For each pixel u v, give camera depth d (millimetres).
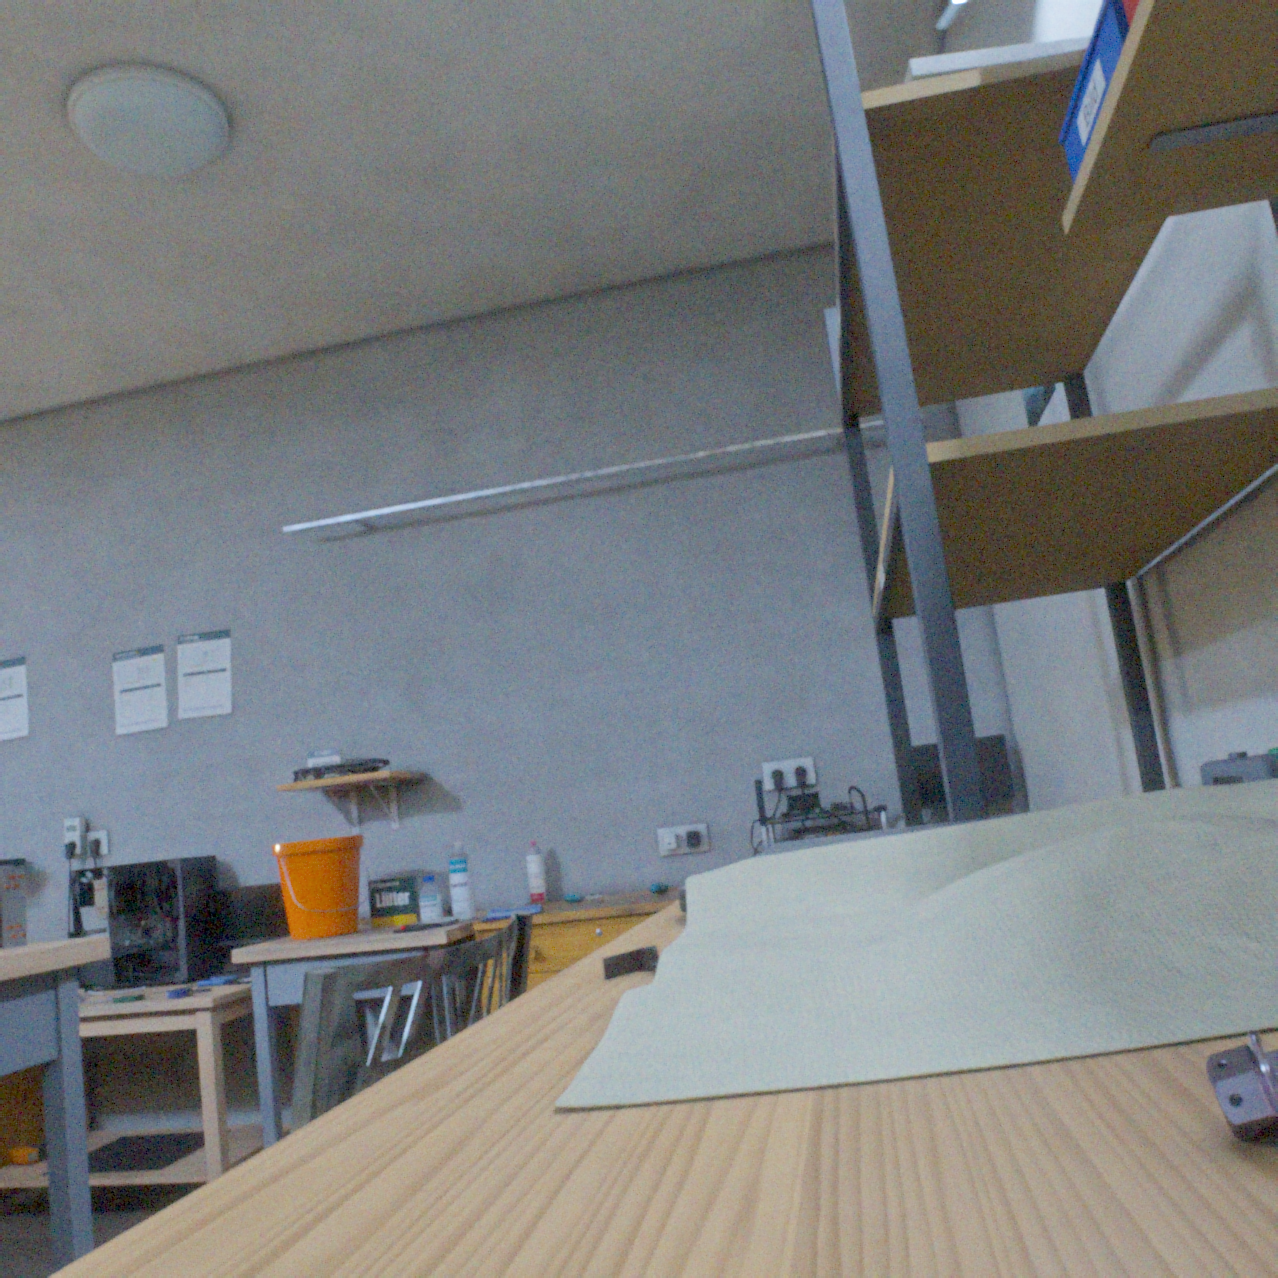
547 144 2775
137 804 3633
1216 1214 134
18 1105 3345
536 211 3077
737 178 3031
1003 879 371
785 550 3335
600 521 3463
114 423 3875
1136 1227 134
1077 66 963
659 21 2378
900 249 1270
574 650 3417
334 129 2607
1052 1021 250
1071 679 2273
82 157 2573
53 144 2510
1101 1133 171
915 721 3186
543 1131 215
